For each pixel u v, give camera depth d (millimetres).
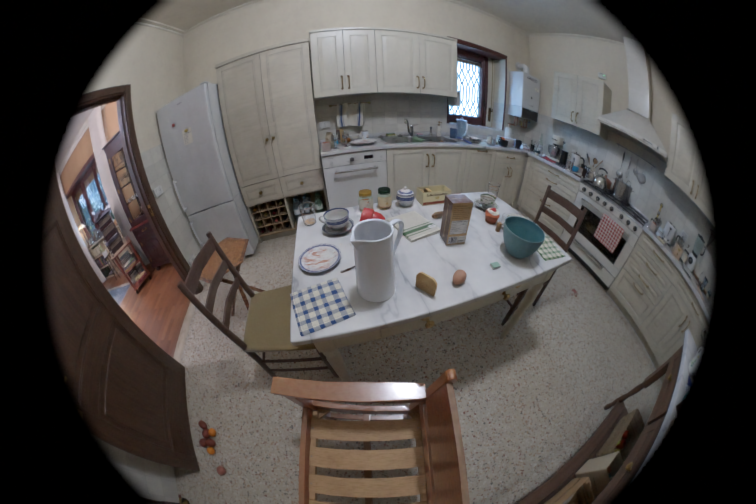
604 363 848
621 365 750
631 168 955
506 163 2180
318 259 778
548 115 1912
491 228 909
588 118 1156
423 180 2106
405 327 693
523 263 718
